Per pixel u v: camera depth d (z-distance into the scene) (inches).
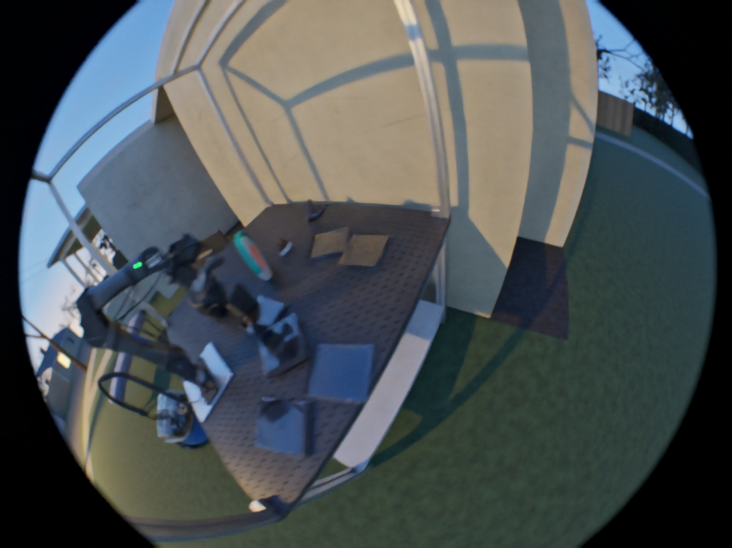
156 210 79.88
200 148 52.42
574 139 25.77
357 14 11.88
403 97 19.48
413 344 35.73
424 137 22.55
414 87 17.85
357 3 10.53
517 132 15.67
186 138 81.91
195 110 36.78
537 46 15.75
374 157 28.74
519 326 38.81
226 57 20.50
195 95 31.60
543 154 34.01
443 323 44.52
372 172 31.16
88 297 5.84
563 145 28.82
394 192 32.12
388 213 29.44
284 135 32.97
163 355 12.83
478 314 44.24
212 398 15.74
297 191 44.89
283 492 9.19
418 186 28.92
